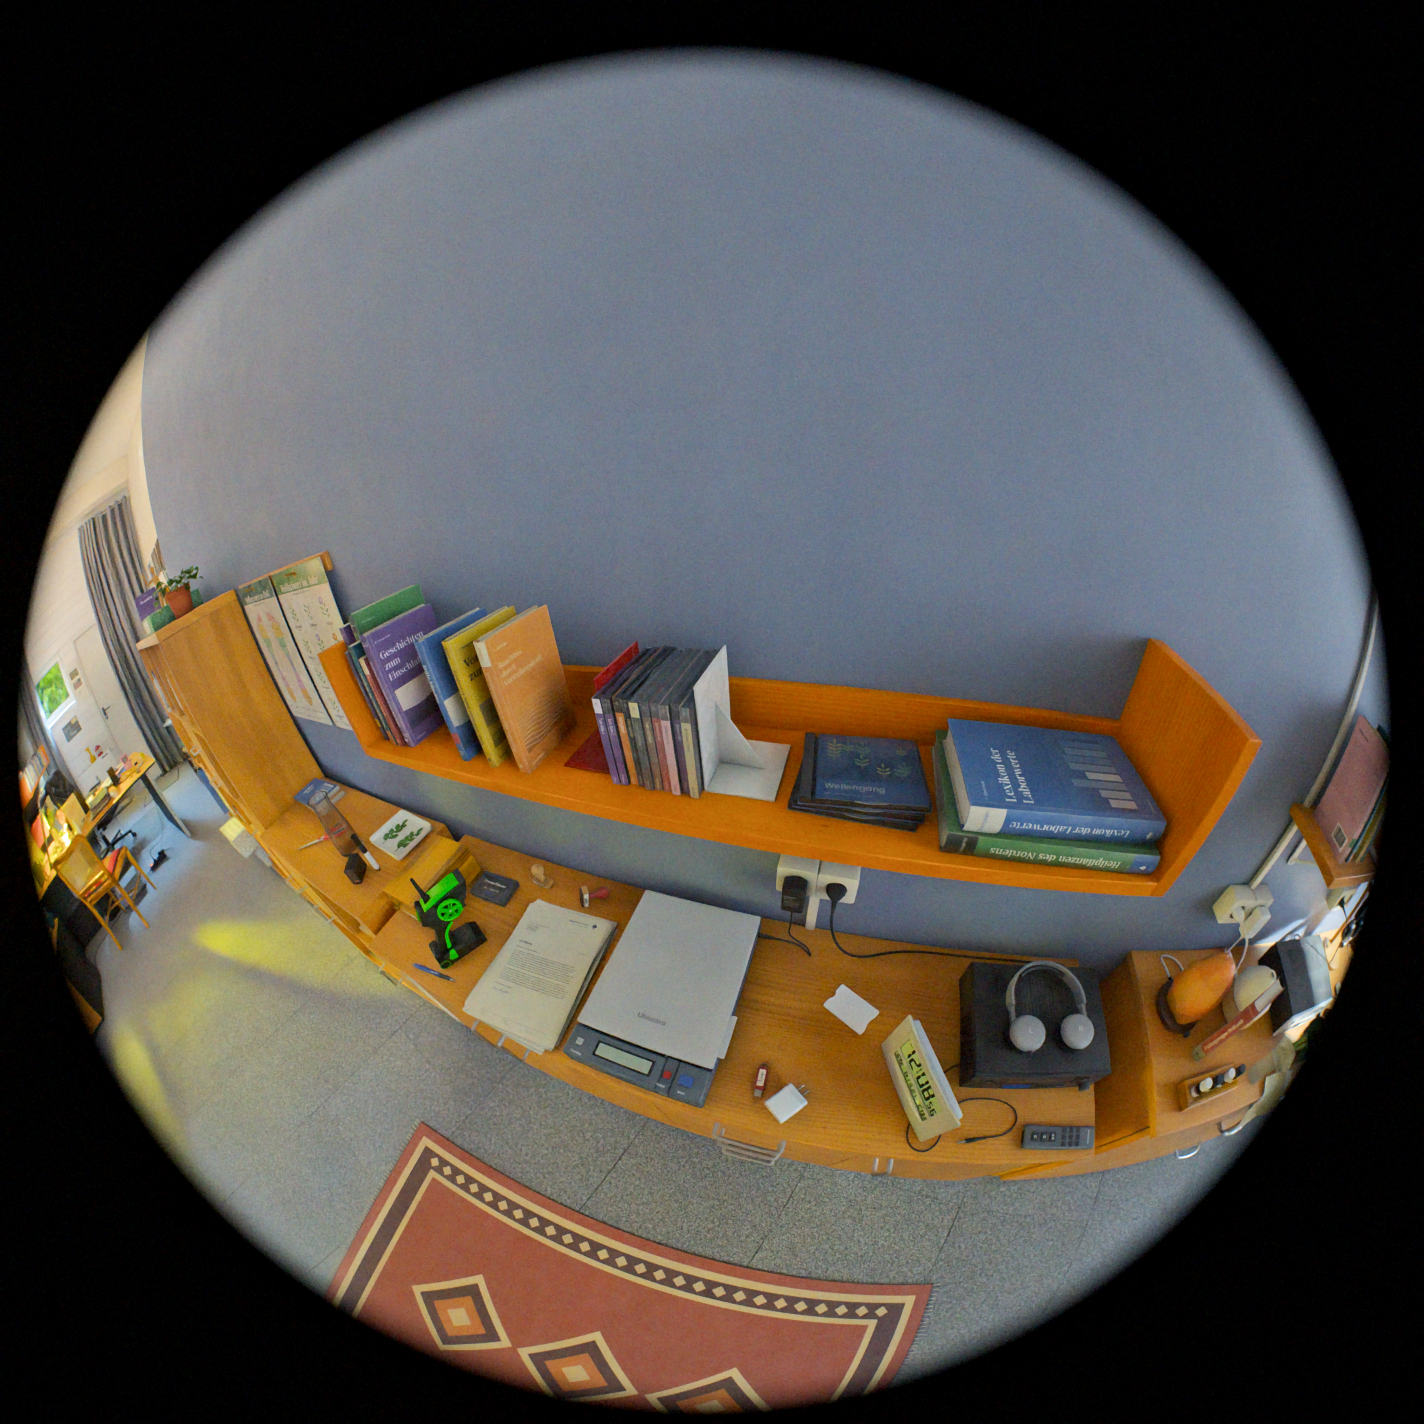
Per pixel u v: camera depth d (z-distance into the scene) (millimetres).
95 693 2126
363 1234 595
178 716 1215
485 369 457
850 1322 477
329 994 1401
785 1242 747
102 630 2064
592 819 921
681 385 418
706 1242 766
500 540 608
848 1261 664
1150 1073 422
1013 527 389
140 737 2818
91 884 1024
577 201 296
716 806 500
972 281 259
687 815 492
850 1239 724
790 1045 679
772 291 331
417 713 663
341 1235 554
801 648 557
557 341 417
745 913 868
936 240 244
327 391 526
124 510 1885
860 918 824
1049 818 350
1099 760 396
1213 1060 358
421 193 280
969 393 331
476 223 322
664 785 522
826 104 153
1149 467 286
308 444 605
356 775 1320
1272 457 180
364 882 991
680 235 311
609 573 585
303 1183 674
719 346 382
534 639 555
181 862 1988
